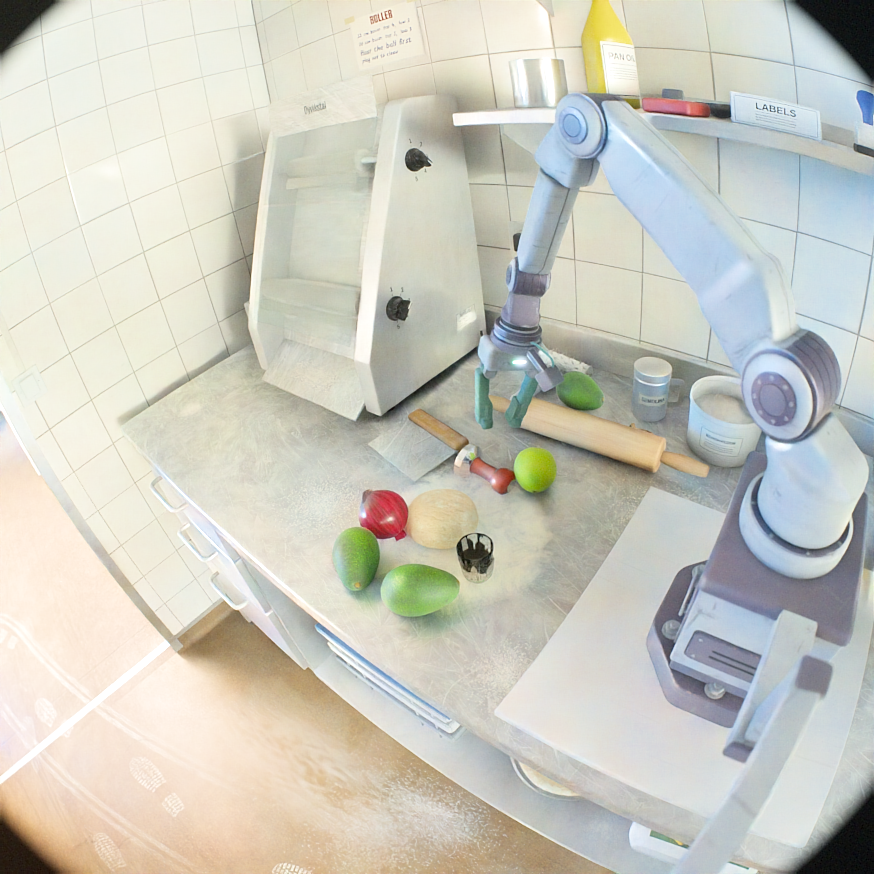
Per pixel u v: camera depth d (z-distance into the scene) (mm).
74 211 977
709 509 701
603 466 839
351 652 1117
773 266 321
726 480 759
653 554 660
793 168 576
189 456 1045
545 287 616
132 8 800
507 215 1034
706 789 384
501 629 629
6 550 2207
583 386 928
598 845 832
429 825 1099
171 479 989
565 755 476
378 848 1050
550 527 754
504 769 1048
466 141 982
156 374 1334
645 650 548
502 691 558
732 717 419
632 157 373
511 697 535
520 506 798
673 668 471
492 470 820
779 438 350
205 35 1008
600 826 871
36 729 1321
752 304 332
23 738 1274
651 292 912
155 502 1445
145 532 1441
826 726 383
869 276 570
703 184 348
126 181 1056
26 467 2904
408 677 592
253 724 1406
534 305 642
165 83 1003
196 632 1696
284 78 1178
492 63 821
